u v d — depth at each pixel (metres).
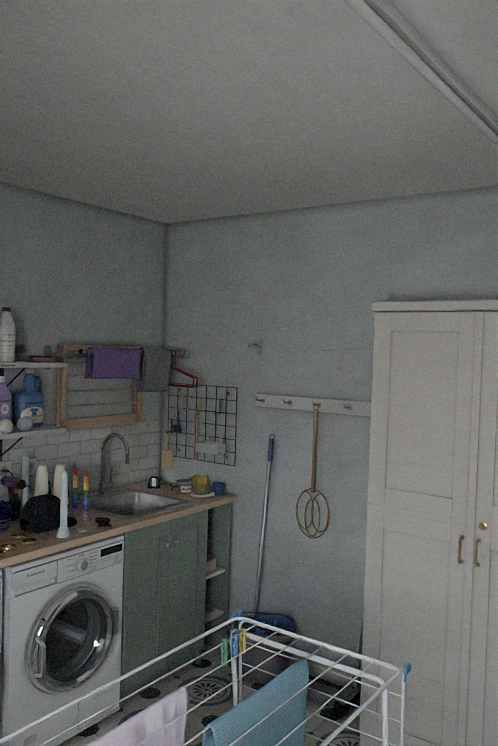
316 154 2.575
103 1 1.473
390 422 2.761
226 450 3.880
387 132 2.293
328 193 3.208
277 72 1.823
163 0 1.461
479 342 2.528
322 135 2.346
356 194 3.211
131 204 3.596
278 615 3.613
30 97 2.066
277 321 3.661
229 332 3.856
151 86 1.949
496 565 2.517
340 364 3.437
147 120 2.244
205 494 3.693
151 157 2.685
